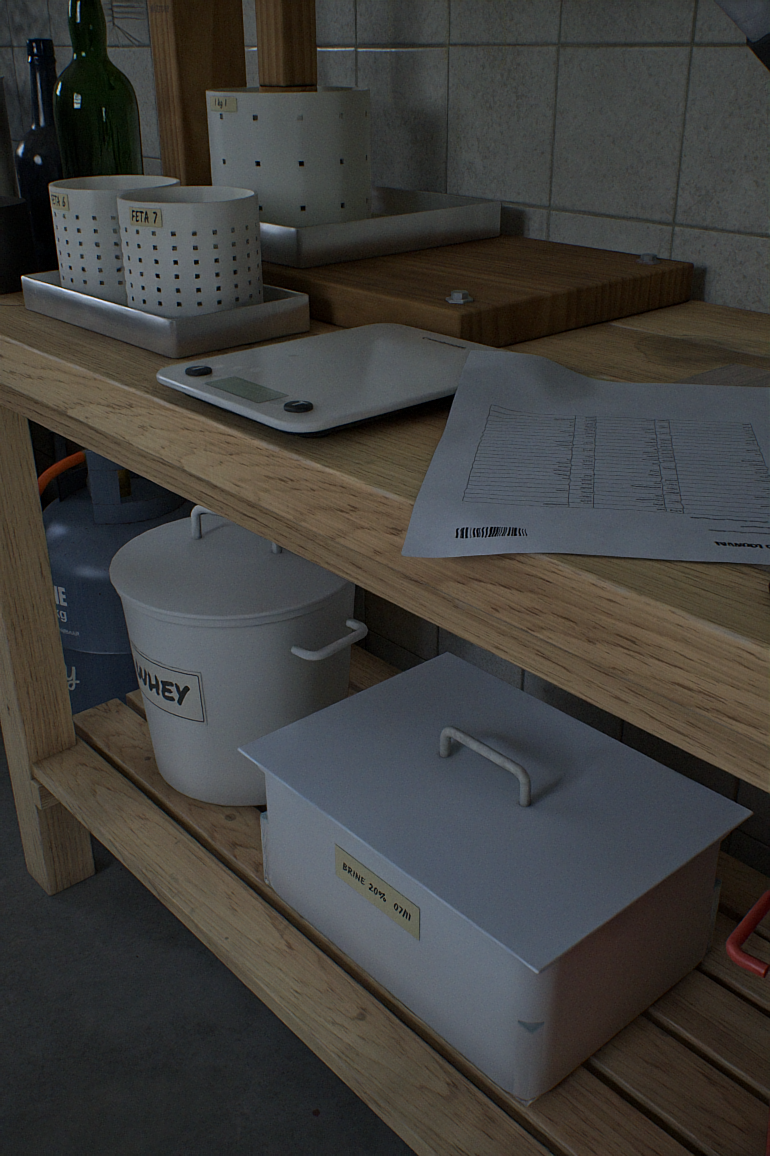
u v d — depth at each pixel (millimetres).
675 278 997
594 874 898
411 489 603
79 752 1344
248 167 1096
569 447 657
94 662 1595
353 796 992
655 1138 867
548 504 579
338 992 1002
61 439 1629
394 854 921
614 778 1014
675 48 993
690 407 726
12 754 1352
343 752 1054
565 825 954
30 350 892
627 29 1022
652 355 853
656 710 550
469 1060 930
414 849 927
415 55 1226
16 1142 1095
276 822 1066
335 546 718
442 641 1490
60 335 926
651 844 930
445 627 657
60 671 1309
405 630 1546
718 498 583
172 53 1190
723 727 522
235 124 1085
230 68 1232
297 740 1072
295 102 1064
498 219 1137
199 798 1252
